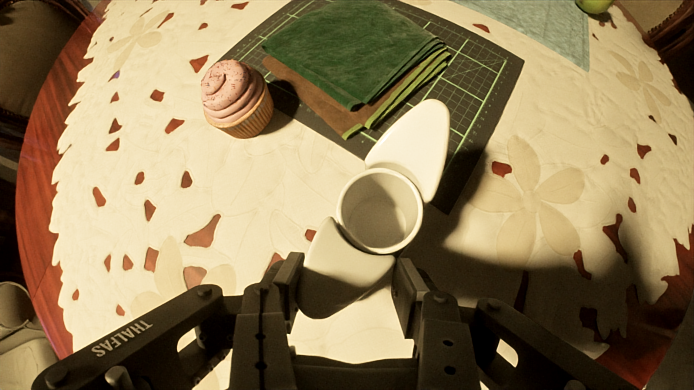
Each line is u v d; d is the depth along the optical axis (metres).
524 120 0.213
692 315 0.167
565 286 0.167
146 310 0.175
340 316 0.172
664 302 0.150
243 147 0.216
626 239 0.173
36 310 0.174
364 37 0.225
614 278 0.164
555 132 0.208
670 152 0.197
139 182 0.213
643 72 0.239
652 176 0.189
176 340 0.053
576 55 0.238
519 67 0.231
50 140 0.250
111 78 0.272
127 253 0.191
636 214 0.179
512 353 0.156
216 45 0.264
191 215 0.199
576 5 0.278
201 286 0.072
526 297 0.167
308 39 0.227
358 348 0.164
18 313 0.431
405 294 0.098
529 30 0.250
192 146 0.220
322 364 0.052
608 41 0.257
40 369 0.438
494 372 0.067
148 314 0.055
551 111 0.216
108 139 0.234
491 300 0.076
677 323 0.141
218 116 0.182
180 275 0.184
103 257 0.190
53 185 0.223
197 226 0.196
